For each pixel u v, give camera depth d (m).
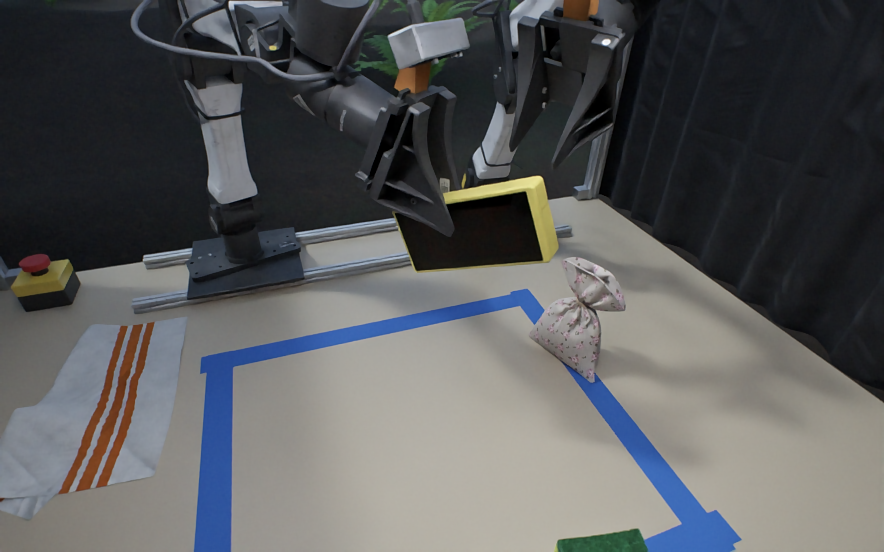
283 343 0.768
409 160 0.436
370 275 0.928
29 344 0.755
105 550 0.506
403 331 0.798
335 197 2.856
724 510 0.556
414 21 0.375
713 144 0.907
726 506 0.560
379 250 1.003
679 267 0.973
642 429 0.646
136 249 2.345
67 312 0.820
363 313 0.834
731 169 0.888
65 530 0.523
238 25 0.479
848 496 0.573
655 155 1.043
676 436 0.638
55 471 0.576
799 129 0.753
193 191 2.884
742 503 0.563
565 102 0.518
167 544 0.513
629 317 0.840
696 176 0.951
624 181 1.146
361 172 0.446
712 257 0.938
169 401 0.663
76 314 0.817
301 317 0.822
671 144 1.008
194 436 0.623
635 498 0.566
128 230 2.492
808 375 0.734
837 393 0.706
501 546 0.518
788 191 0.776
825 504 0.564
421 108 0.397
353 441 0.622
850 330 0.727
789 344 0.791
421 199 0.448
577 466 0.599
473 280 0.921
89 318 0.809
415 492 0.566
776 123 0.774
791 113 0.753
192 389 0.687
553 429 0.644
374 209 2.740
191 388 0.689
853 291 0.731
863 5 0.647
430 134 0.457
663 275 0.948
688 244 1.017
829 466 0.606
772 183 0.809
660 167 1.046
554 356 0.757
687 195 0.978
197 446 0.611
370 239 1.039
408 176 0.445
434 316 0.831
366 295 0.876
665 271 0.960
